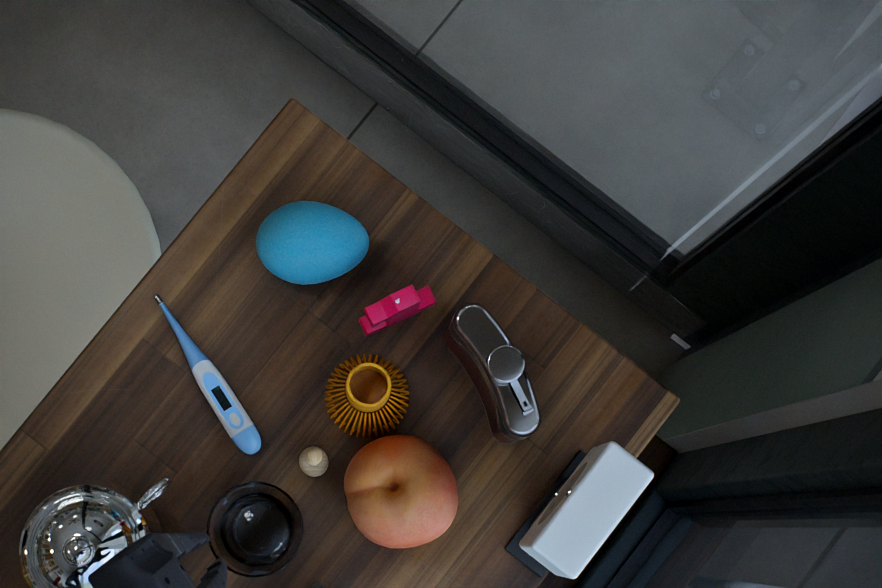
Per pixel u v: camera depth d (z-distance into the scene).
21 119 1.567
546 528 1.085
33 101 2.235
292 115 1.285
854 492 1.086
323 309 1.270
